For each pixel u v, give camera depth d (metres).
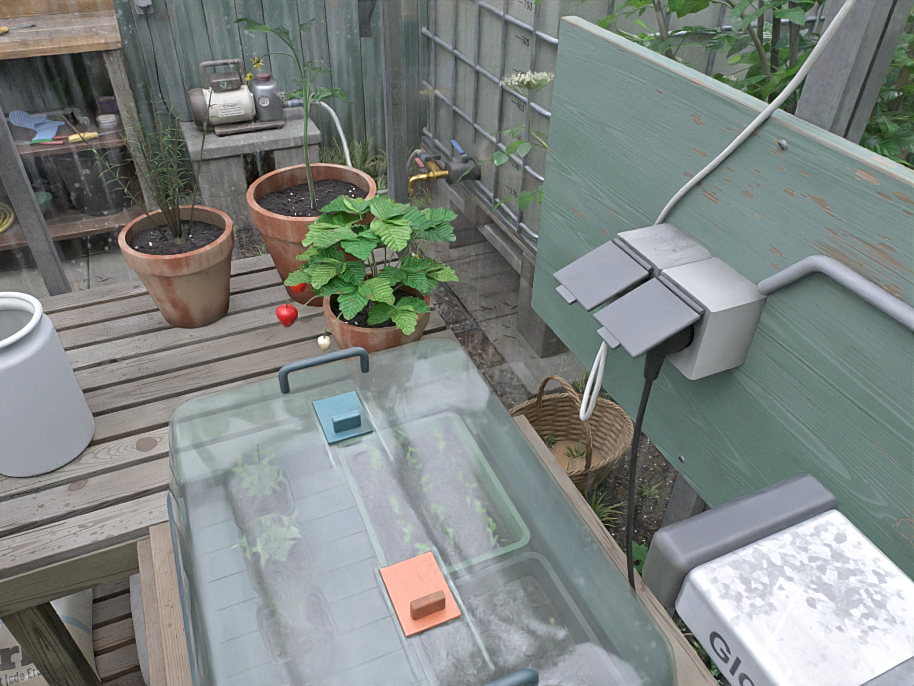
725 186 0.550
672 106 0.584
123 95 2.508
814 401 0.518
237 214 3.027
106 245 2.957
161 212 1.197
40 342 0.865
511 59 2.033
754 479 0.600
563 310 0.845
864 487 0.495
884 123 1.009
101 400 1.059
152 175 1.068
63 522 0.883
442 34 2.441
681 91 0.570
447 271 0.982
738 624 0.191
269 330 1.205
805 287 0.501
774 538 0.214
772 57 1.108
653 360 0.571
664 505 1.930
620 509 1.916
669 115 0.590
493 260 2.919
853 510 0.509
